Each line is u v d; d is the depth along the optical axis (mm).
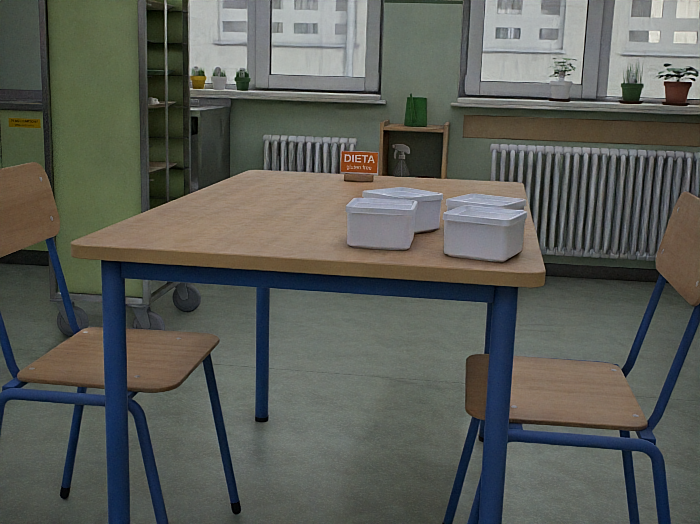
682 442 2708
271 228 1734
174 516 2177
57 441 2584
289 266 1480
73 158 3403
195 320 3838
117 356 1609
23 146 4580
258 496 2290
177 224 1747
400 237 1549
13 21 5027
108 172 3394
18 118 4554
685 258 1688
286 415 2826
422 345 3584
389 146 4865
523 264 1476
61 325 3543
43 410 2808
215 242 1582
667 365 3426
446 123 4627
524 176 4793
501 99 4752
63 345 1961
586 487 2394
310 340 3606
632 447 1567
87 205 3432
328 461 2505
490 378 1514
